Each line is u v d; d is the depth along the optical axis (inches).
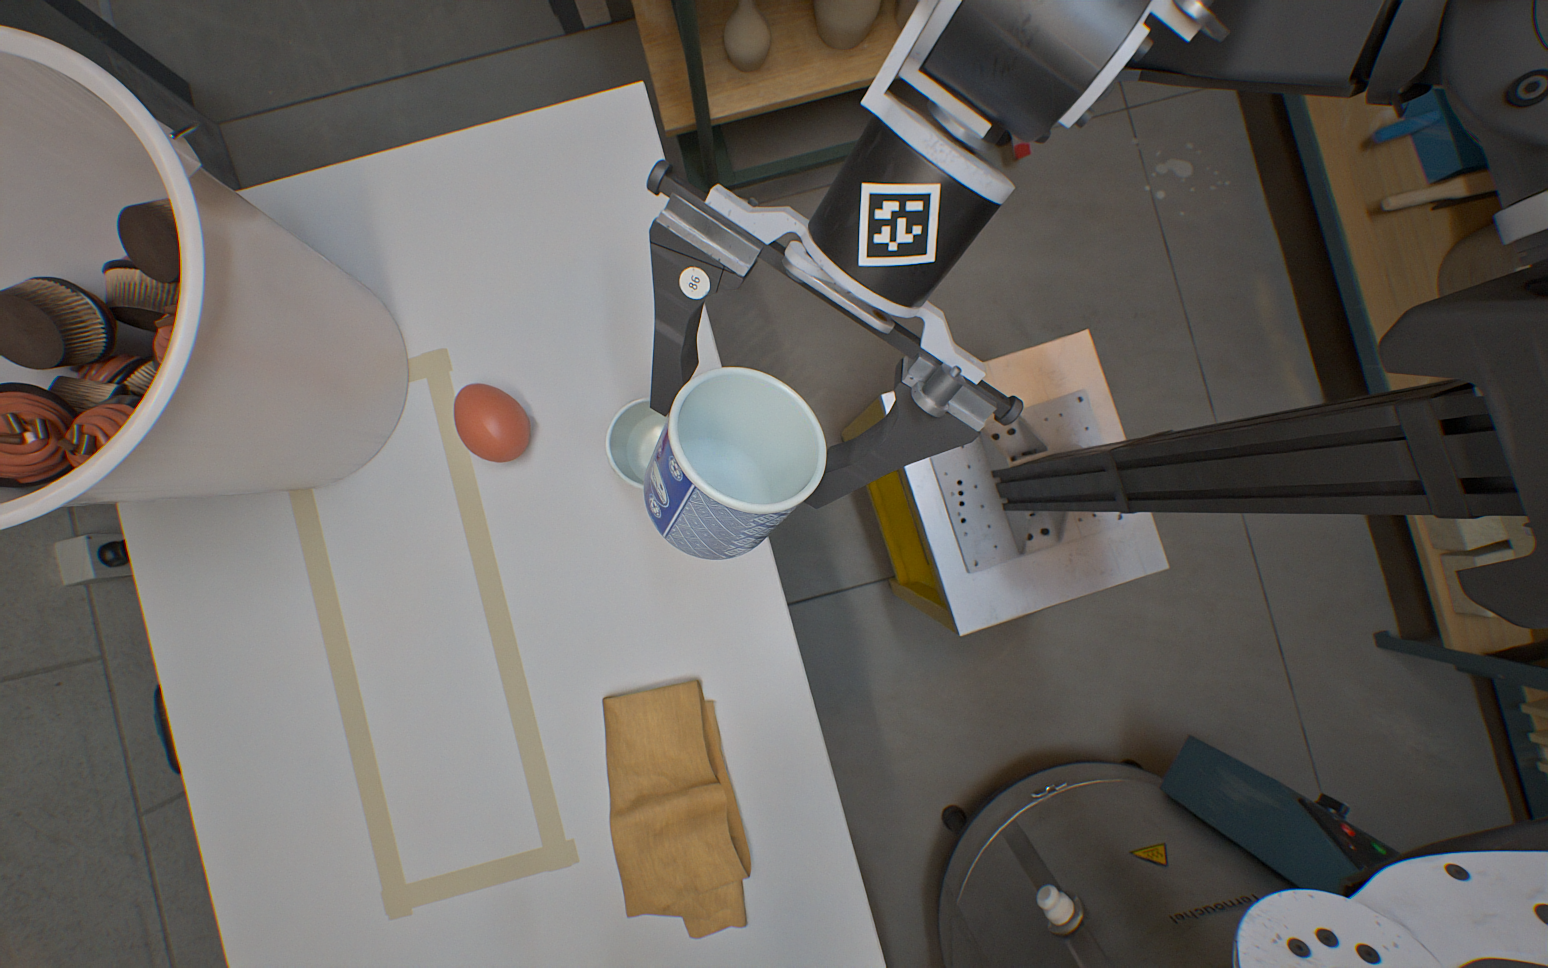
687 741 21.97
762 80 43.05
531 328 23.73
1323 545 54.51
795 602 54.69
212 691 23.38
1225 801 38.98
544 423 23.62
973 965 41.31
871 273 9.04
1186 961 29.64
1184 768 43.06
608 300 23.75
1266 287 55.22
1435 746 53.94
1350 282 47.66
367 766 23.26
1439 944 8.48
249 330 15.50
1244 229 55.38
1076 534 35.72
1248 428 16.97
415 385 23.69
